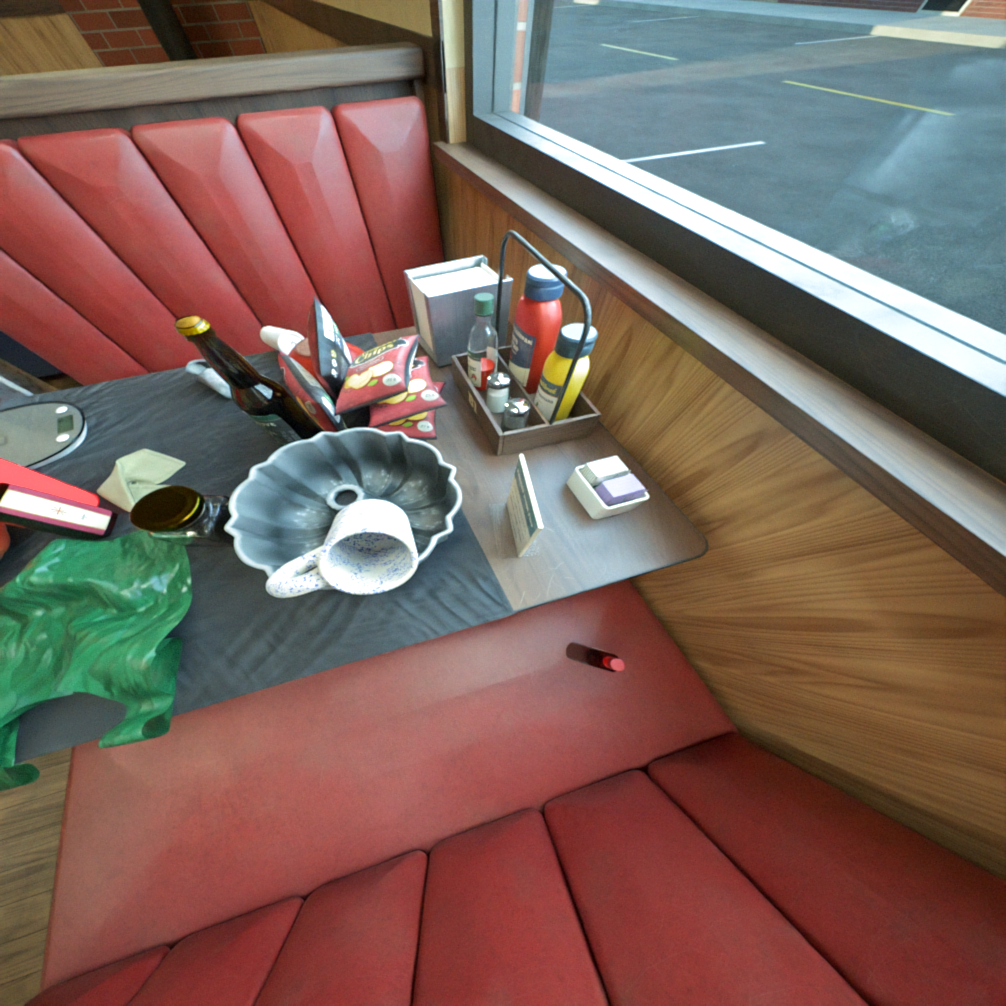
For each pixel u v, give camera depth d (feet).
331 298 2.881
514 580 1.315
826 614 1.168
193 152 1.963
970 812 1.011
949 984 0.732
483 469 1.597
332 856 1.596
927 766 1.070
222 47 6.873
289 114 1.958
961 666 0.887
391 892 1.364
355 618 1.254
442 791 1.697
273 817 1.656
